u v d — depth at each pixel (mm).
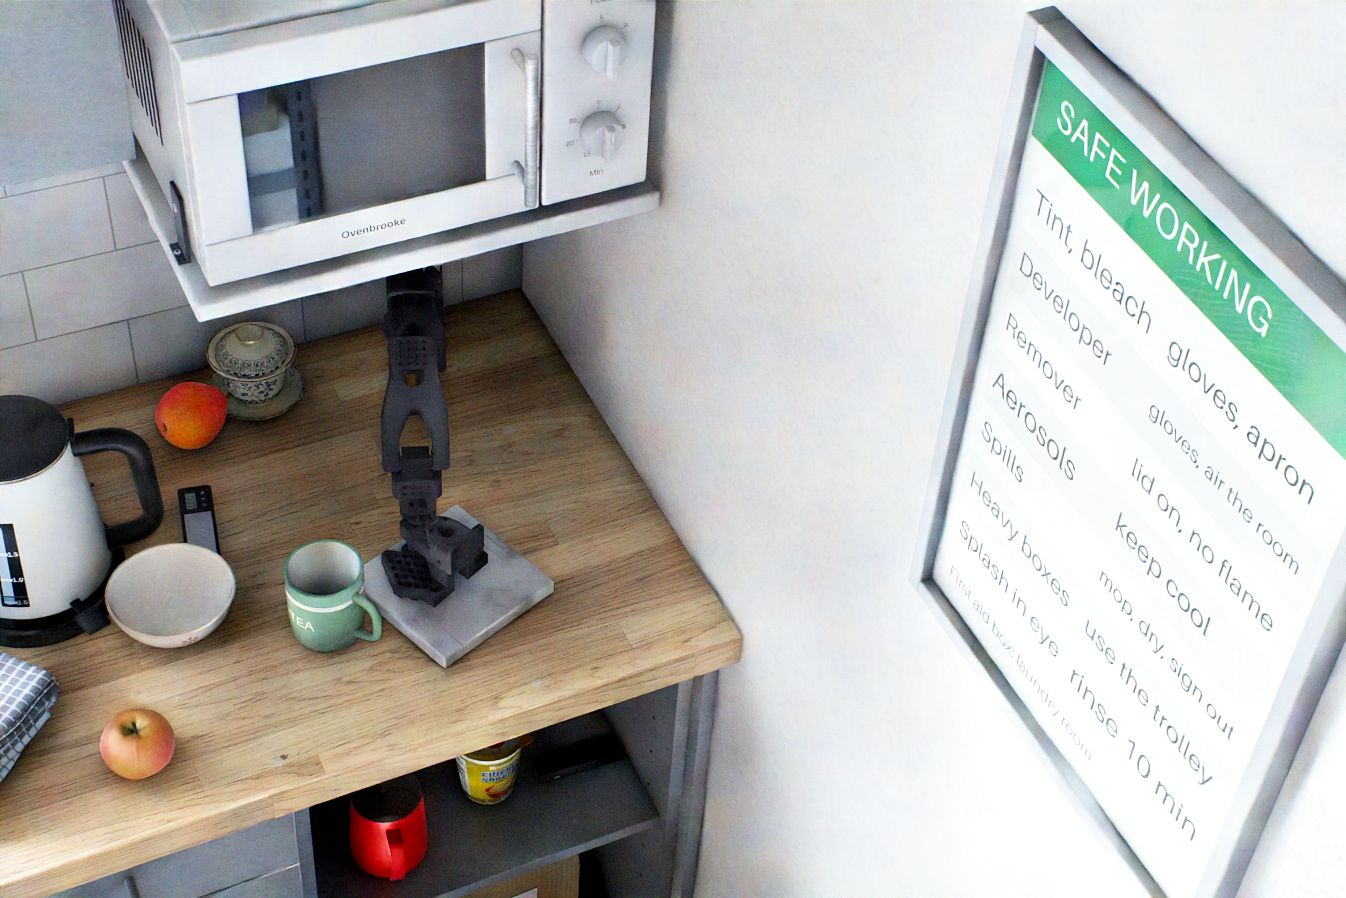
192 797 2073
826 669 2075
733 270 2019
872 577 1917
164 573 2232
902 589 1866
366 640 2194
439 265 2552
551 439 2449
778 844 2336
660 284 2205
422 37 1860
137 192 2082
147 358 2454
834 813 2158
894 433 1797
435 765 2595
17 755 2084
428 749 2142
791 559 2080
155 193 2059
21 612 2170
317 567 2218
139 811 2059
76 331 2385
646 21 1956
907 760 1957
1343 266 1218
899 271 1710
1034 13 1400
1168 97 1325
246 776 2093
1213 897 1488
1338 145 1195
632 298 2292
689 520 2316
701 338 2140
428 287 2327
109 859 2037
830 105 1744
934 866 1966
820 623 2057
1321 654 1305
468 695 2178
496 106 1946
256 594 2259
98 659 2187
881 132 1676
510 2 1876
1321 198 1220
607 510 2374
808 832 2241
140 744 2038
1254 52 1240
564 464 2421
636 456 2420
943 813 1916
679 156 2065
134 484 2363
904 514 1822
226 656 2198
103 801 2065
